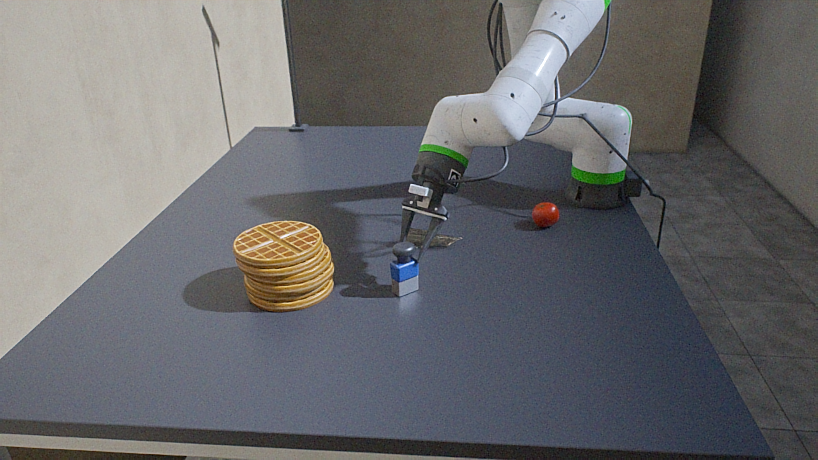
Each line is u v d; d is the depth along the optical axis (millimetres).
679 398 949
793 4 3668
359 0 4306
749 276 2926
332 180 1820
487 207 1613
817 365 2335
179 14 1926
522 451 880
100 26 1537
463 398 964
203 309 1215
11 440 988
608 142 1467
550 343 1083
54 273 1396
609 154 1524
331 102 4652
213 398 981
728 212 3566
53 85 1377
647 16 4126
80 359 1083
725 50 4708
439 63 4428
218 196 1736
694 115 5337
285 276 1168
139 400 982
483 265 1339
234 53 2348
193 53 2023
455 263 1350
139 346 1112
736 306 2704
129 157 1677
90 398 990
